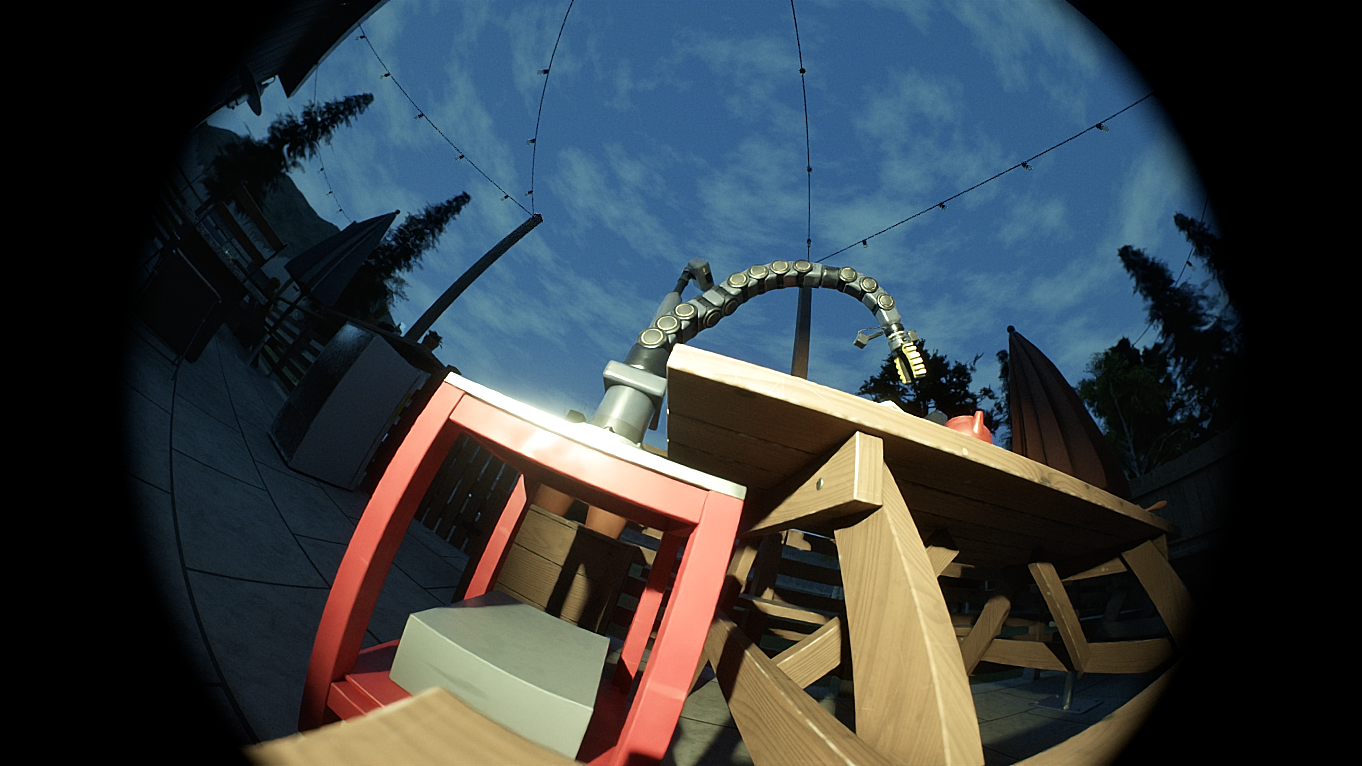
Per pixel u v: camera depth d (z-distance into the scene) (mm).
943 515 451
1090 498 234
